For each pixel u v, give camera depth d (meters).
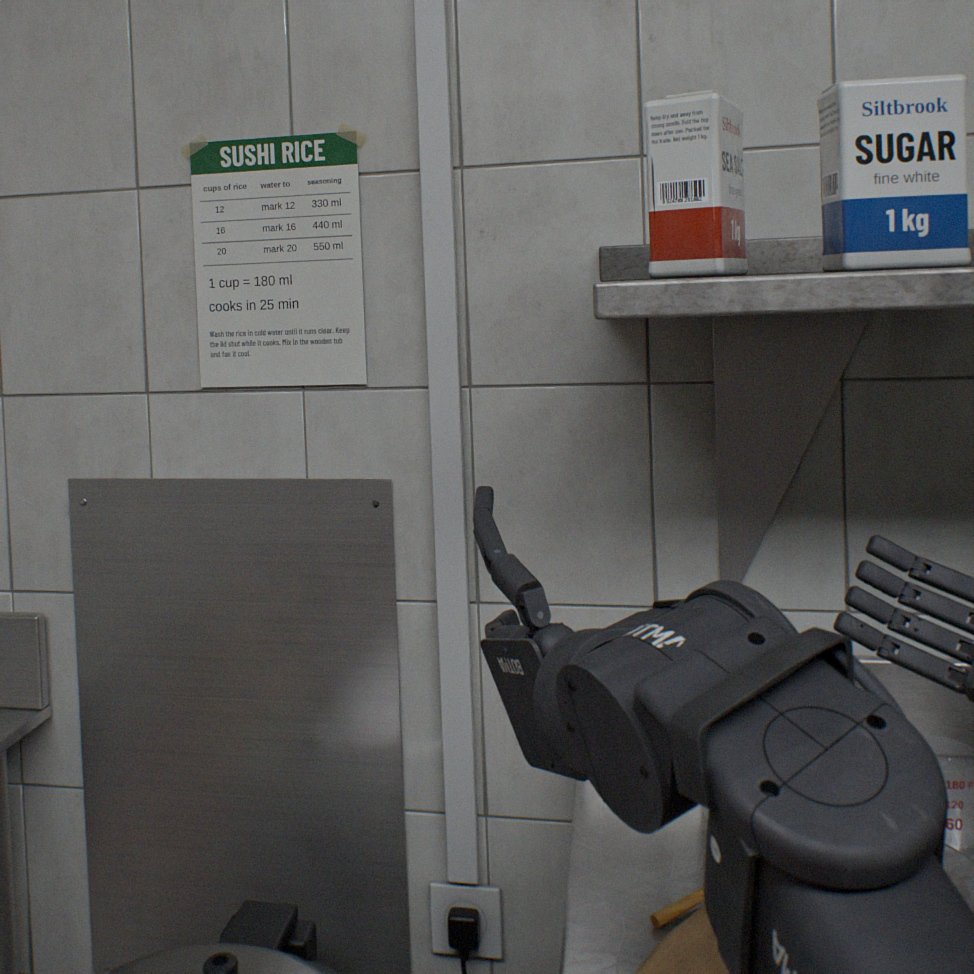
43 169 1.263
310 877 1.219
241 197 1.205
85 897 1.290
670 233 0.838
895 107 0.781
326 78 1.183
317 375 1.194
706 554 1.115
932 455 1.064
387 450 1.185
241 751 1.231
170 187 1.231
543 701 0.505
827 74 1.071
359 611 1.193
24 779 1.301
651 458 1.126
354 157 1.174
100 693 1.267
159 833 1.258
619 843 0.912
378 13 1.167
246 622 1.223
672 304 0.779
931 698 1.051
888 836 0.339
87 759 1.274
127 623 1.256
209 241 1.215
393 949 1.201
